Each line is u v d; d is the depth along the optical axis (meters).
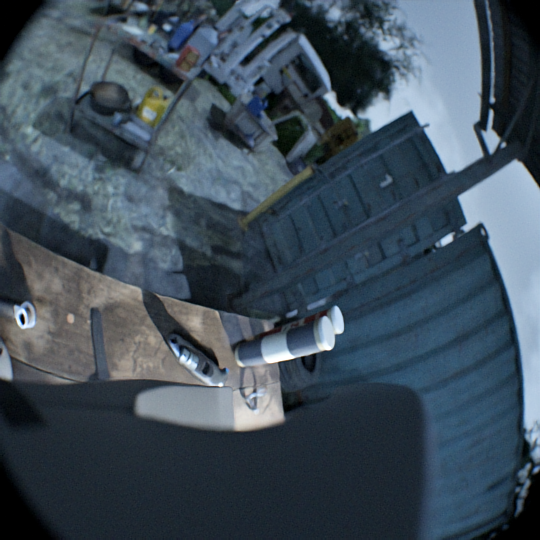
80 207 0.714
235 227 2.023
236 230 2.020
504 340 0.674
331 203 1.913
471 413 0.697
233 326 0.458
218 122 2.530
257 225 2.405
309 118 5.331
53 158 0.515
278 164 4.131
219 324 0.425
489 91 0.383
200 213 1.652
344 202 1.776
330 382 1.708
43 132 0.394
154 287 1.071
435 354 1.125
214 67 2.633
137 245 1.043
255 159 3.148
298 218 2.131
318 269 1.165
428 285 1.324
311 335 0.318
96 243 0.788
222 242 1.777
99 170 0.866
